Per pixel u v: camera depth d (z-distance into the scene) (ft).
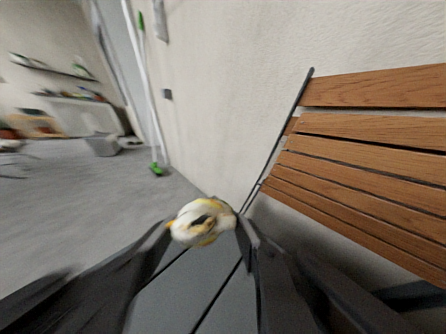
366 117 0.527
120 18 3.567
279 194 1.066
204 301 0.405
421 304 0.645
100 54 5.997
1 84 4.724
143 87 4.818
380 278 0.879
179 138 2.702
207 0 1.009
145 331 0.338
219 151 1.750
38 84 5.267
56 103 5.191
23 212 1.949
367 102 0.572
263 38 0.828
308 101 0.717
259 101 1.022
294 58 0.751
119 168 3.681
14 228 1.699
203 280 0.457
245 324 0.368
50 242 1.579
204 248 0.568
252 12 0.815
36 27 4.618
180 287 0.432
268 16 0.763
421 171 0.482
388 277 0.841
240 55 0.987
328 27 0.610
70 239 1.638
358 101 0.589
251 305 0.407
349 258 0.986
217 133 1.618
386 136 0.509
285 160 0.890
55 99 5.116
